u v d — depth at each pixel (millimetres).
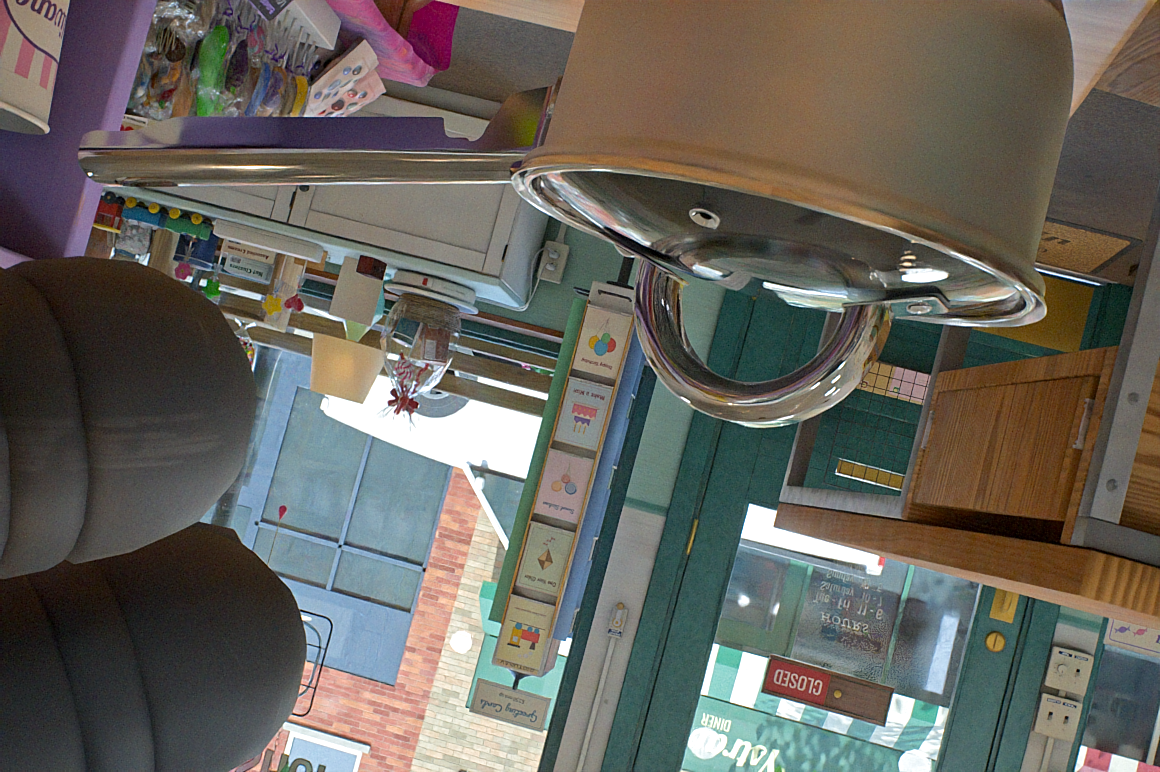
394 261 4634
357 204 4662
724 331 5006
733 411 519
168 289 106
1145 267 1201
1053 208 4202
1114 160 3628
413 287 4751
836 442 4958
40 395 97
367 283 4865
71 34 753
